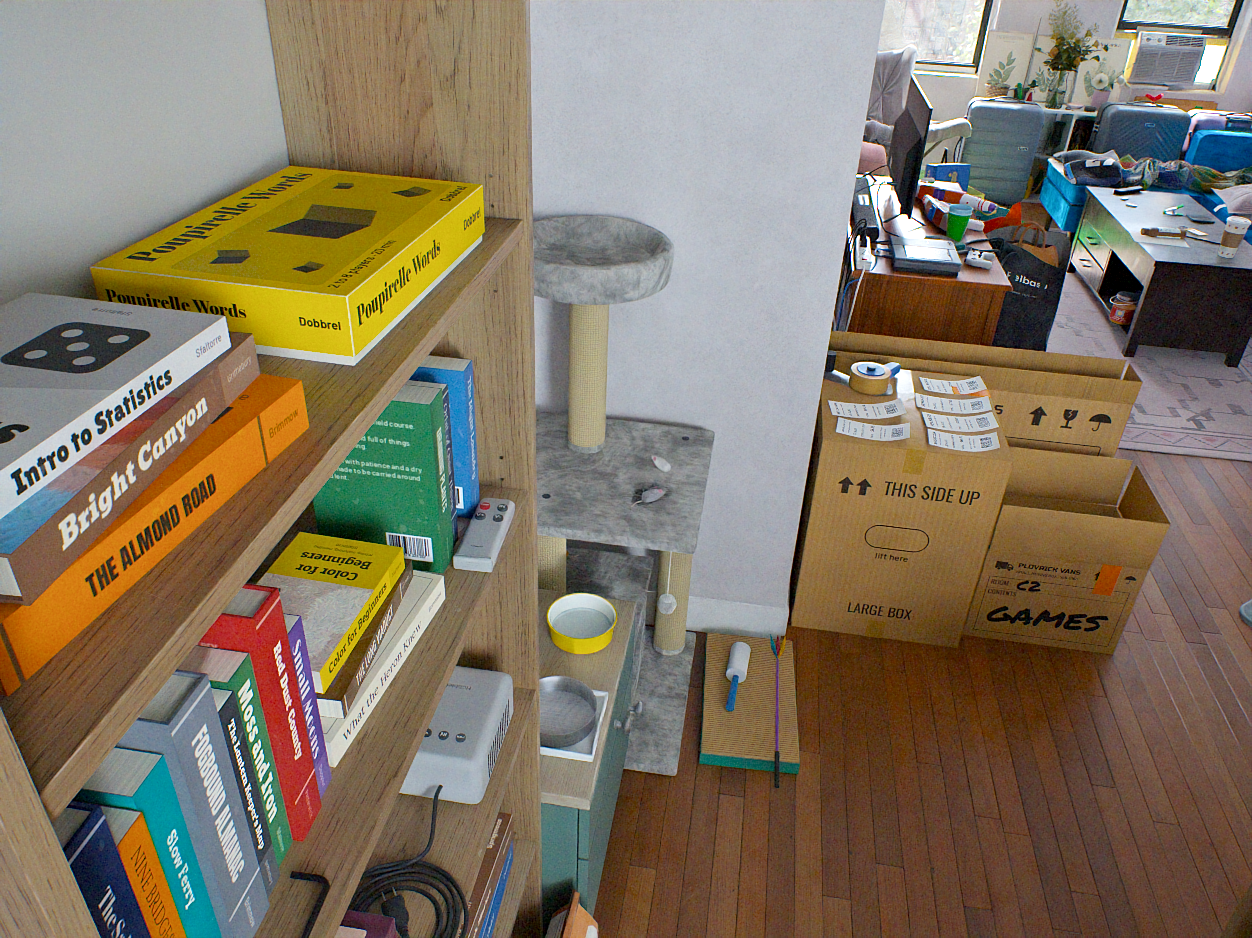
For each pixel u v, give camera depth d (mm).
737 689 2397
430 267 813
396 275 745
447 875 1108
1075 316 4730
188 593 475
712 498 2417
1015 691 2491
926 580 2521
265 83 952
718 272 2104
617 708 1790
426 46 931
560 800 1521
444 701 1232
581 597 1870
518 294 1054
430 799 1203
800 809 2144
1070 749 2329
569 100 1961
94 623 453
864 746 2309
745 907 1933
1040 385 2726
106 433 476
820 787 2200
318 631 842
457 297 817
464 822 1176
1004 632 2645
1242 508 3299
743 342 2182
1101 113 6006
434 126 971
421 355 743
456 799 1181
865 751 2296
